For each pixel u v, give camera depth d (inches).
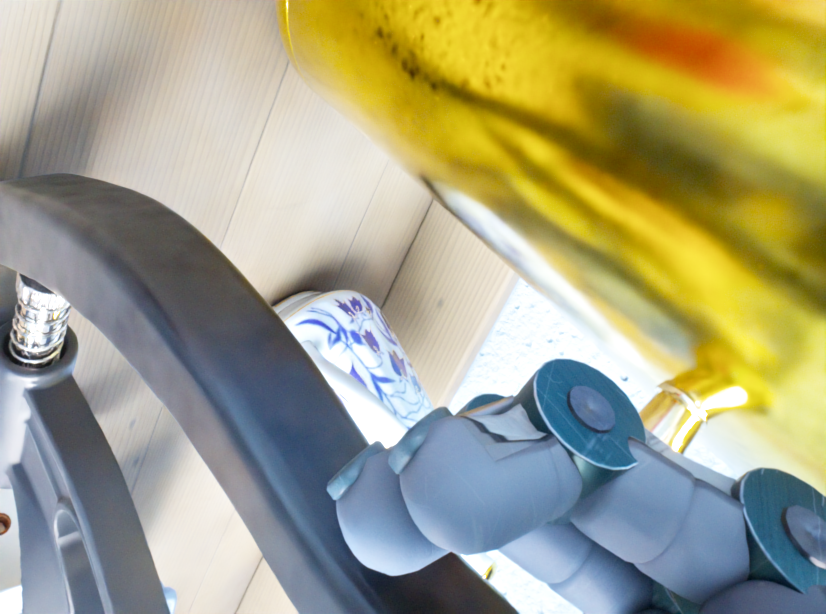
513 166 7.06
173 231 5.99
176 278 5.40
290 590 4.24
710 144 5.42
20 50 8.30
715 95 5.41
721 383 5.83
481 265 16.70
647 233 5.94
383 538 3.20
